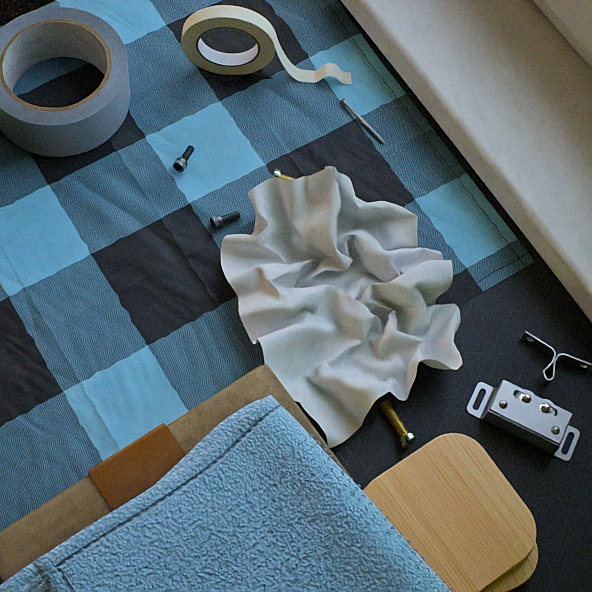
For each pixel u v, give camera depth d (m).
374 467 0.772
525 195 0.822
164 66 0.894
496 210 0.866
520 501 0.744
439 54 0.869
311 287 0.800
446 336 0.797
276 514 0.568
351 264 0.833
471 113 0.848
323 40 0.918
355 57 0.914
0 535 0.564
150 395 0.778
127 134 0.865
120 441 0.763
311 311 0.801
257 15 0.839
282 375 0.778
